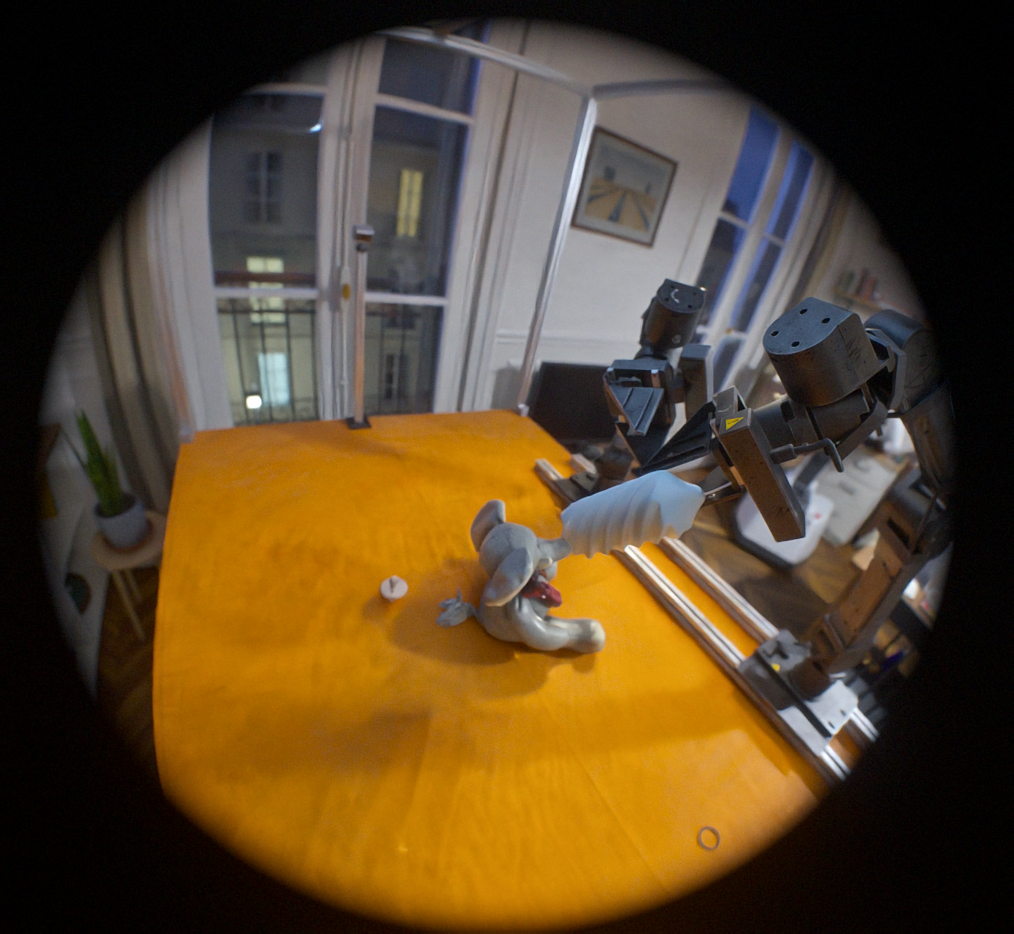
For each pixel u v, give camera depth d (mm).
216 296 1225
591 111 916
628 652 668
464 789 456
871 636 488
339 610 632
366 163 1201
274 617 596
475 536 670
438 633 634
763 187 2021
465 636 639
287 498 821
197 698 470
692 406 495
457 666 593
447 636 632
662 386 481
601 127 1409
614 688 607
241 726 458
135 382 1111
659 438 507
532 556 566
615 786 485
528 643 588
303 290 1361
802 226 2332
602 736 541
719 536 2586
